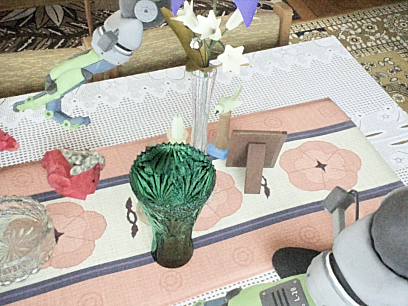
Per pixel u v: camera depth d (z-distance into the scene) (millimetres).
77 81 788
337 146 964
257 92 1063
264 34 1251
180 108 1018
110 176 886
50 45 2336
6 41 2335
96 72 794
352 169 926
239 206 856
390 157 956
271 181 898
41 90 1121
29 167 890
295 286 466
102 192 861
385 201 421
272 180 899
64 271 760
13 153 913
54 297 732
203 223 829
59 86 787
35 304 724
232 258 788
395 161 948
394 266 407
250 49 1267
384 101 1063
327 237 824
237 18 579
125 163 908
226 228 825
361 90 1081
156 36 1165
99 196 855
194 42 623
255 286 502
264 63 1129
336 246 442
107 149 928
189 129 974
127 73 1169
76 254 779
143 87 1053
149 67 1191
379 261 421
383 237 406
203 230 820
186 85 1065
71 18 2488
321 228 835
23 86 1105
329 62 1142
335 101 1056
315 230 832
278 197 874
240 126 987
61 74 791
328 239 822
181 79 1077
